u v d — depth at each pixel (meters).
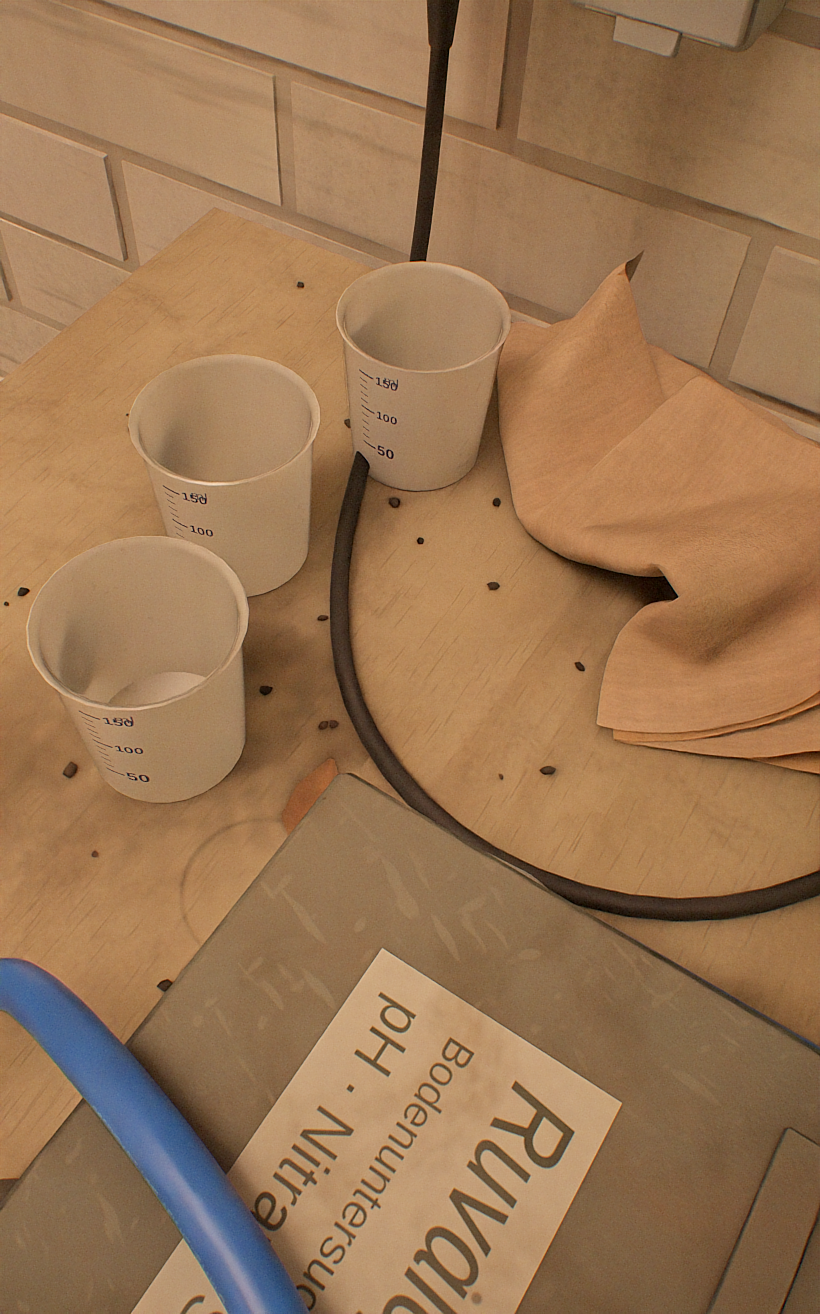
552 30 0.468
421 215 0.473
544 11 0.464
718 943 0.355
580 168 0.509
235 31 0.553
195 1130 0.233
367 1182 0.227
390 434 0.439
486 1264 0.219
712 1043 0.244
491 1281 0.217
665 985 0.251
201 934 0.354
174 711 0.330
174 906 0.359
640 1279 0.218
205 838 0.373
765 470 0.418
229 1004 0.248
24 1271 0.217
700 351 0.542
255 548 0.407
